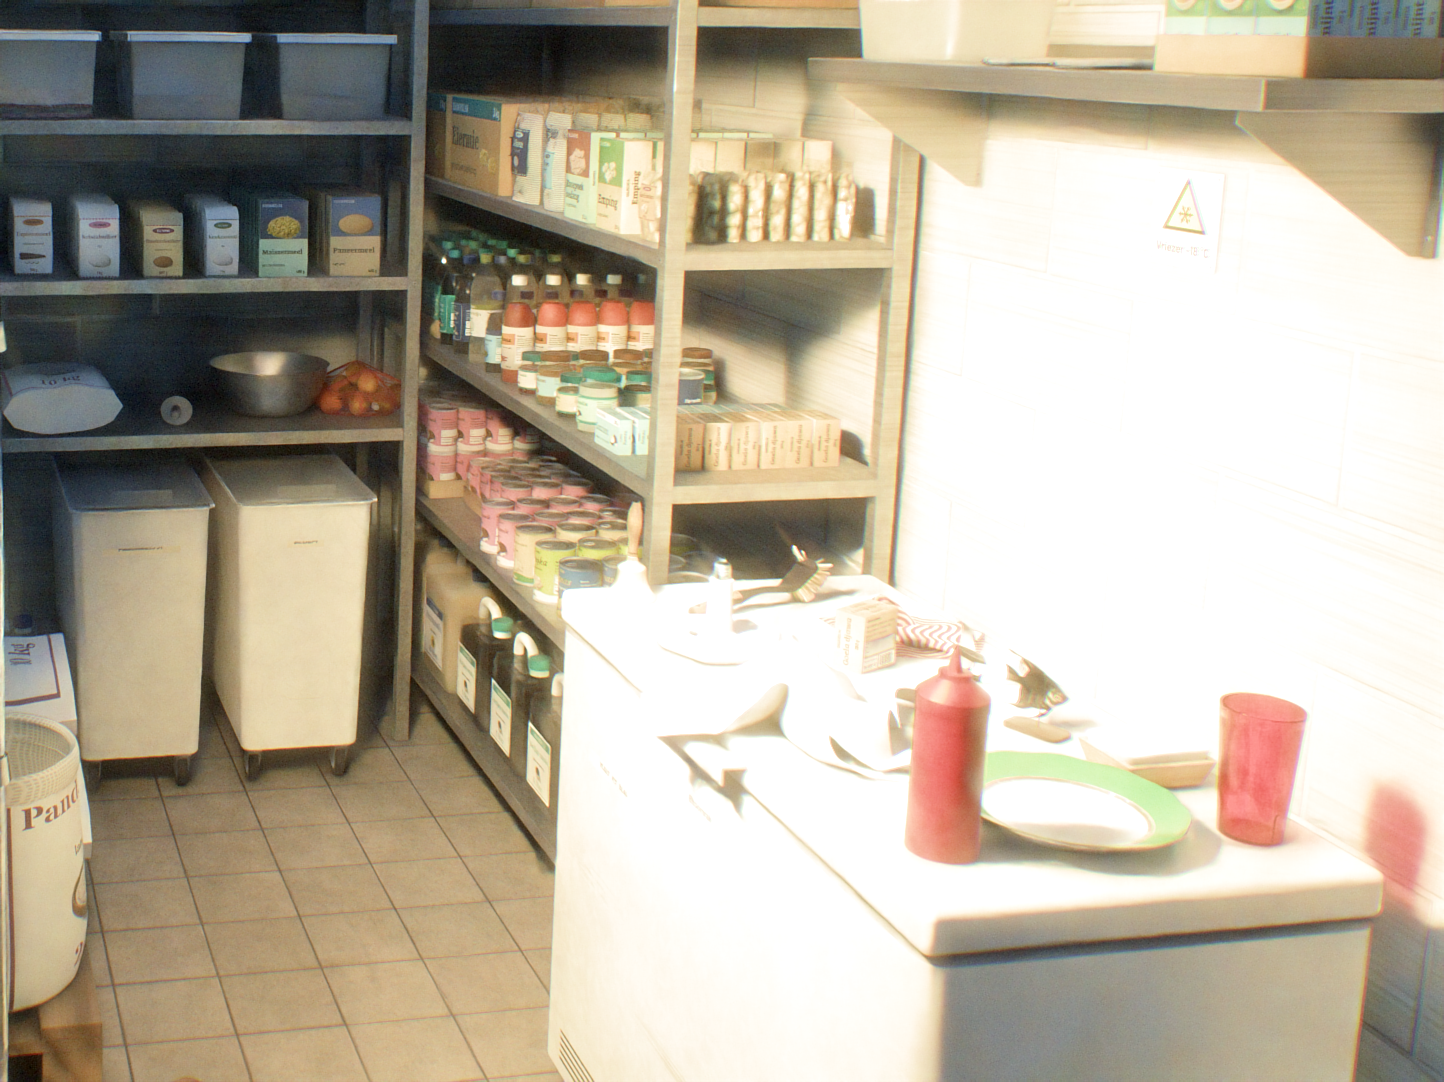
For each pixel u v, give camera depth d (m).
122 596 4.033
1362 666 2.132
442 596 4.369
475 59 4.766
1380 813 2.108
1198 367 2.396
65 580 4.297
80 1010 2.976
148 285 4.177
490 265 4.522
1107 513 2.586
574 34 4.642
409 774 4.278
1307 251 2.205
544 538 3.767
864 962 2.006
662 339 2.984
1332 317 2.168
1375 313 2.104
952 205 2.958
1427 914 2.045
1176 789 2.179
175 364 4.751
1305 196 2.207
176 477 4.235
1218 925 1.939
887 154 3.154
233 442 4.276
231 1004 3.267
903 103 2.840
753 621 2.776
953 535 2.973
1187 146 2.408
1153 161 2.477
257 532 4.063
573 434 3.410
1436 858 2.031
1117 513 2.564
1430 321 2.028
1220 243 2.353
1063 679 2.692
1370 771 2.121
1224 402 2.349
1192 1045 1.958
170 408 4.342
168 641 4.074
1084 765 2.175
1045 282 2.719
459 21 4.069
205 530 4.045
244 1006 3.261
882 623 2.565
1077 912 1.902
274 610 4.107
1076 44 2.625
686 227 3.080
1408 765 2.067
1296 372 2.226
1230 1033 1.965
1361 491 2.128
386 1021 3.221
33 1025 2.970
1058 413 2.697
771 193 3.107
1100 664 2.610
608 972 2.765
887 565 3.130
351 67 4.560
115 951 3.448
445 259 4.647
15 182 4.598
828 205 3.116
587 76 4.557
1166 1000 1.942
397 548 4.422
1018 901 1.896
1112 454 2.573
